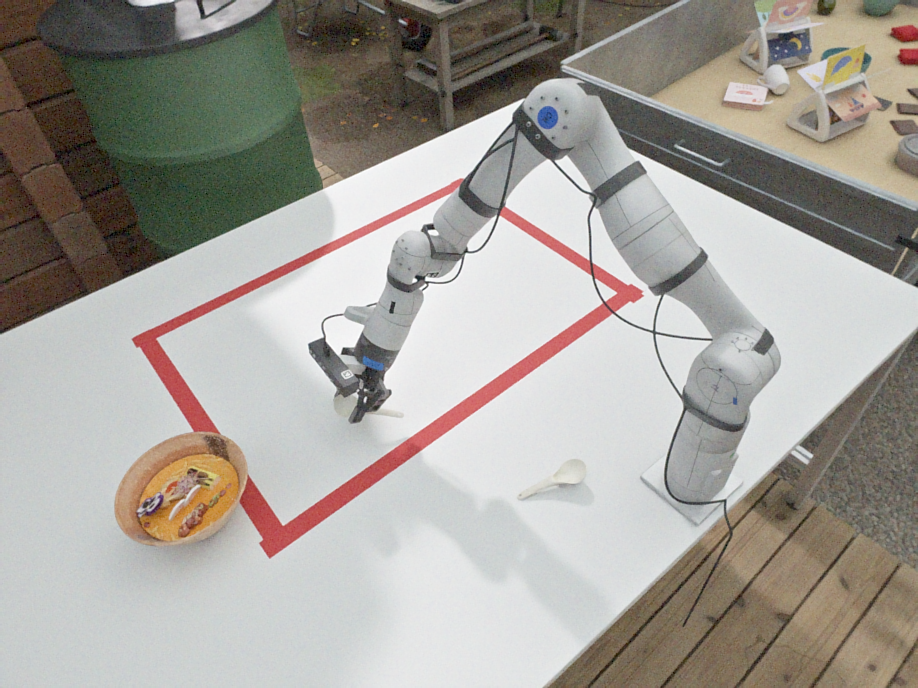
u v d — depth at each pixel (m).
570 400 1.241
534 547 1.040
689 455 0.996
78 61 1.542
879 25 2.985
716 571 1.860
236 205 1.827
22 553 1.081
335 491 1.131
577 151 0.917
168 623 0.988
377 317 1.083
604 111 0.889
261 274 1.552
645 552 1.025
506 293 1.460
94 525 1.110
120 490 1.043
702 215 1.620
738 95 2.604
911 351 2.387
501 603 0.982
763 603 1.792
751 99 2.576
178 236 1.885
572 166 1.806
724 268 1.479
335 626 0.971
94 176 2.166
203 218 1.828
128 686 0.928
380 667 0.928
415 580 1.013
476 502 1.102
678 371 1.276
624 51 2.428
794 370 1.262
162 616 0.996
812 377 1.248
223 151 1.702
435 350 1.350
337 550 1.055
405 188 1.775
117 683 0.932
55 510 1.135
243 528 1.091
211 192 1.775
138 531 1.009
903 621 1.739
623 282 1.464
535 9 4.894
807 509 1.977
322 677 0.923
